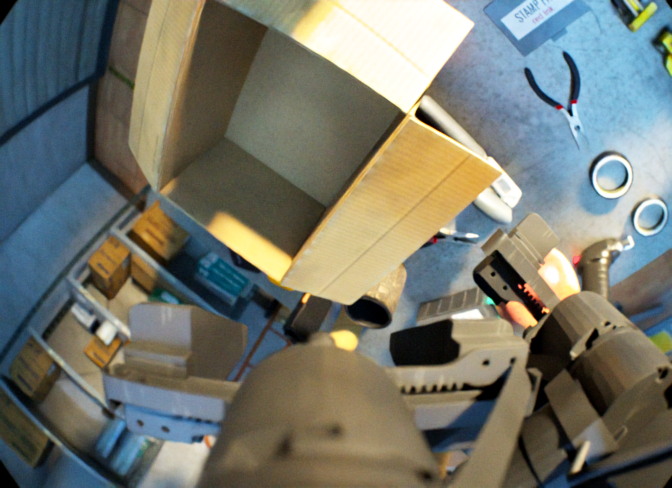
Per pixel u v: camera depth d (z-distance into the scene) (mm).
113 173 2318
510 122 401
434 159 305
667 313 1325
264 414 66
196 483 53
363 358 106
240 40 383
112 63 1619
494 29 332
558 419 113
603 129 346
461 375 122
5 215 1507
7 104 1029
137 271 1850
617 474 69
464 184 326
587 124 353
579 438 97
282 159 570
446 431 130
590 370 121
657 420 68
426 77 267
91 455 1365
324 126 503
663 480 50
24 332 1475
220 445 60
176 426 116
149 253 1980
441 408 115
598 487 79
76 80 1475
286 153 559
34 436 1013
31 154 1510
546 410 125
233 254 754
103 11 1275
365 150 506
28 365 1175
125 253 1776
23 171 1509
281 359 99
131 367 120
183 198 481
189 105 387
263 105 513
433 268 611
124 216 2242
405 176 323
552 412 120
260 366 102
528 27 302
